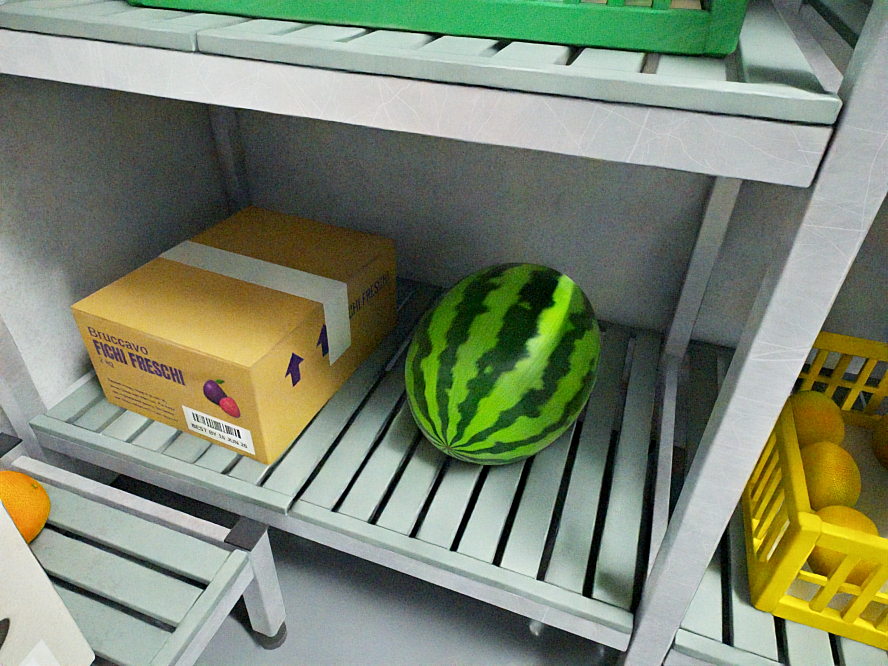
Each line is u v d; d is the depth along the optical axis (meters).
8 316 0.700
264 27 0.375
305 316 0.647
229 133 0.924
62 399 0.755
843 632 0.515
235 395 0.609
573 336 0.592
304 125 0.913
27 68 0.416
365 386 0.768
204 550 0.594
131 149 0.811
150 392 0.675
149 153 0.841
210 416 0.649
